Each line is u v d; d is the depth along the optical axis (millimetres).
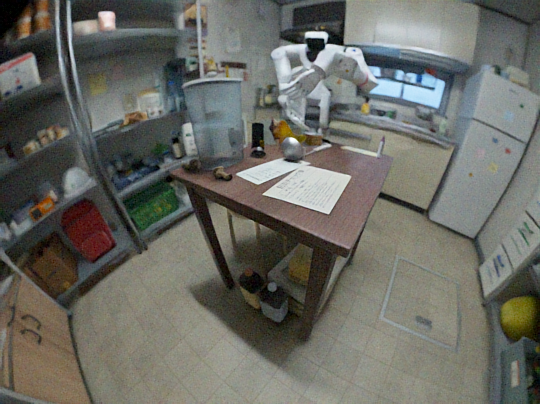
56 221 673
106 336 609
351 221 312
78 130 474
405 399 506
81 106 430
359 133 1525
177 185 1582
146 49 715
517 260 609
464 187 1132
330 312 869
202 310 840
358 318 838
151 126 1110
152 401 449
